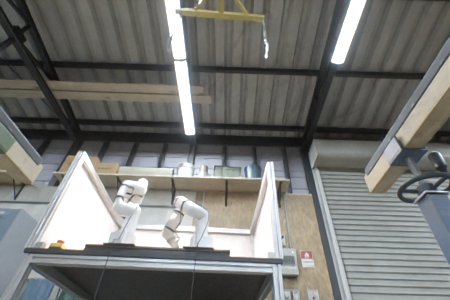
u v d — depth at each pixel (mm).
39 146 4448
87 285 1849
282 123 4513
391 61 3731
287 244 3304
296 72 3754
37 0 3360
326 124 4533
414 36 3536
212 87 4113
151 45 3638
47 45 3661
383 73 3799
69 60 3796
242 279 1678
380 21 3456
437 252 3250
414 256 3209
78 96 3779
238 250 2661
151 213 3545
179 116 4391
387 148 643
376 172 703
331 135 4599
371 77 3786
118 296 2063
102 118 4442
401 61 3780
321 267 3124
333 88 4016
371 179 727
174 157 4370
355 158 3918
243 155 4432
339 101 4174
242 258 1452
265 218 2096
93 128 4581
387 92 4101
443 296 2914
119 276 1681
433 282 3011
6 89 3714
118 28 3563
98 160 3816
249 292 1904
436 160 537
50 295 2848
